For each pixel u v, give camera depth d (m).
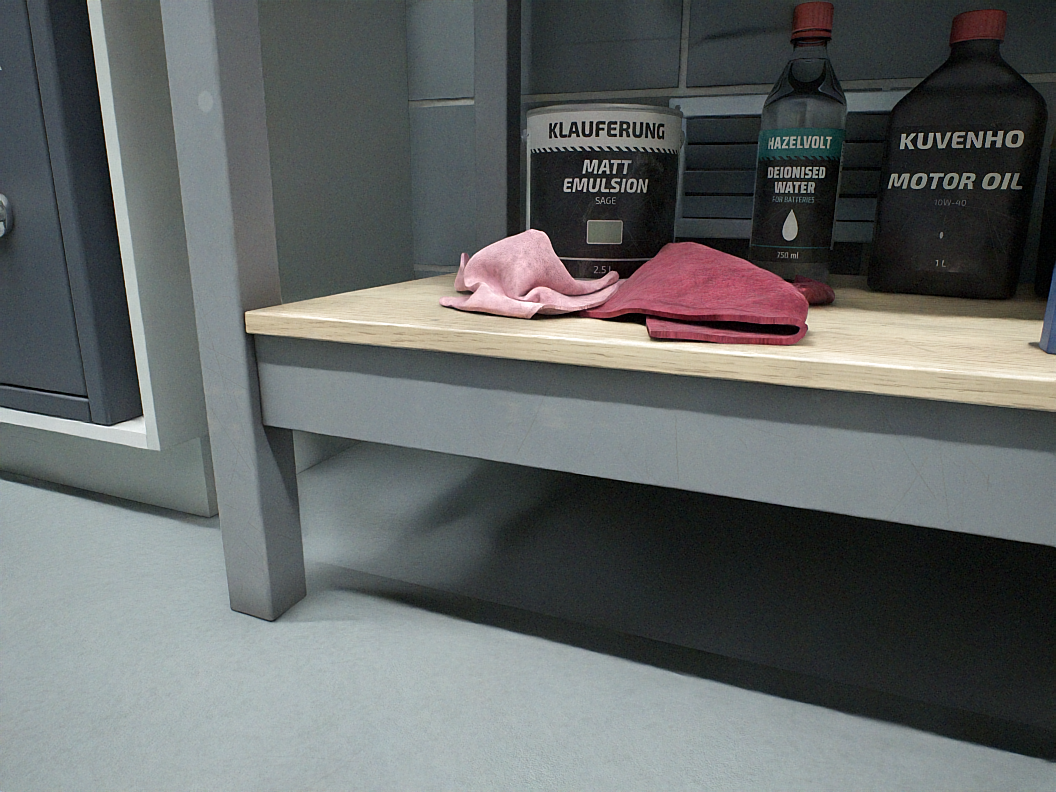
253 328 0.497
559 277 0.517
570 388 0.426
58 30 0.606
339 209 0.881
